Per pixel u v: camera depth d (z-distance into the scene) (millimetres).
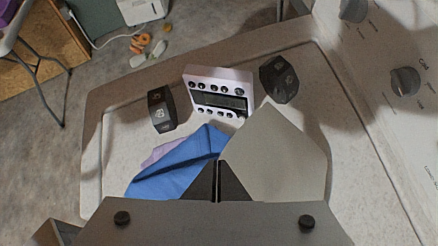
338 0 409
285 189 227
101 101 462
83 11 1765
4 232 1273
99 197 365
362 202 310
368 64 365
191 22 1966
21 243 1227
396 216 292
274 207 87
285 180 233
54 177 1426
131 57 1865
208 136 377
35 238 456
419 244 270
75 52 1820
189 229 74
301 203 89
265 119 278
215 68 335
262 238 71
